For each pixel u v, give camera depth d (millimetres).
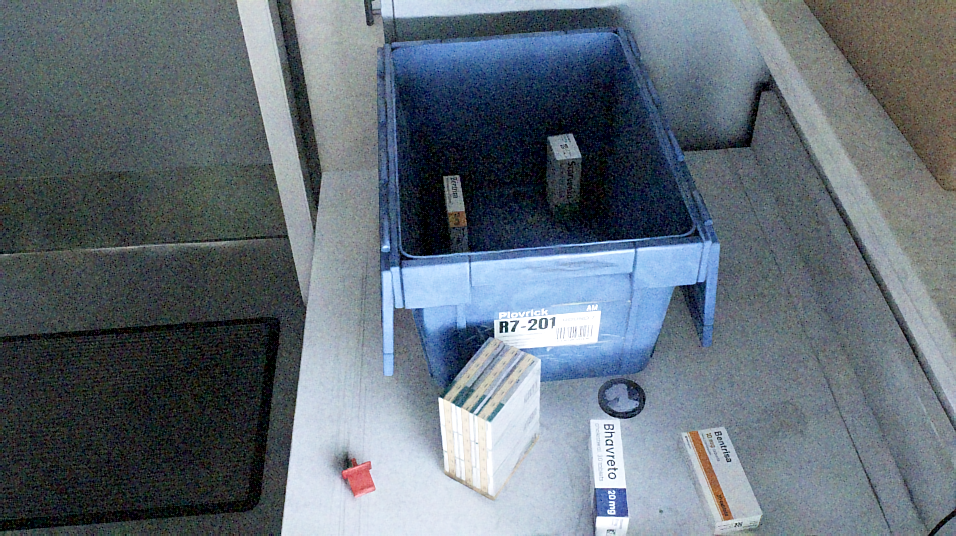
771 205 1202
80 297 2415
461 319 890
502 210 1205
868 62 449
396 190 900
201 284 2437
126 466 2014
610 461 859
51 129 2277
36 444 2064
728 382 989
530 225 1181
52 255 2539
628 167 1068
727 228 1172
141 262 2508
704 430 917
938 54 388
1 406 2147
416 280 829
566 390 987
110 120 2269
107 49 2142
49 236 2500
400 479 912
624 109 1083
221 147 2340
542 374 980
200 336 2291
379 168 937
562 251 829
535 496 893
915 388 862
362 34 1975
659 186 953
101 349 2269
